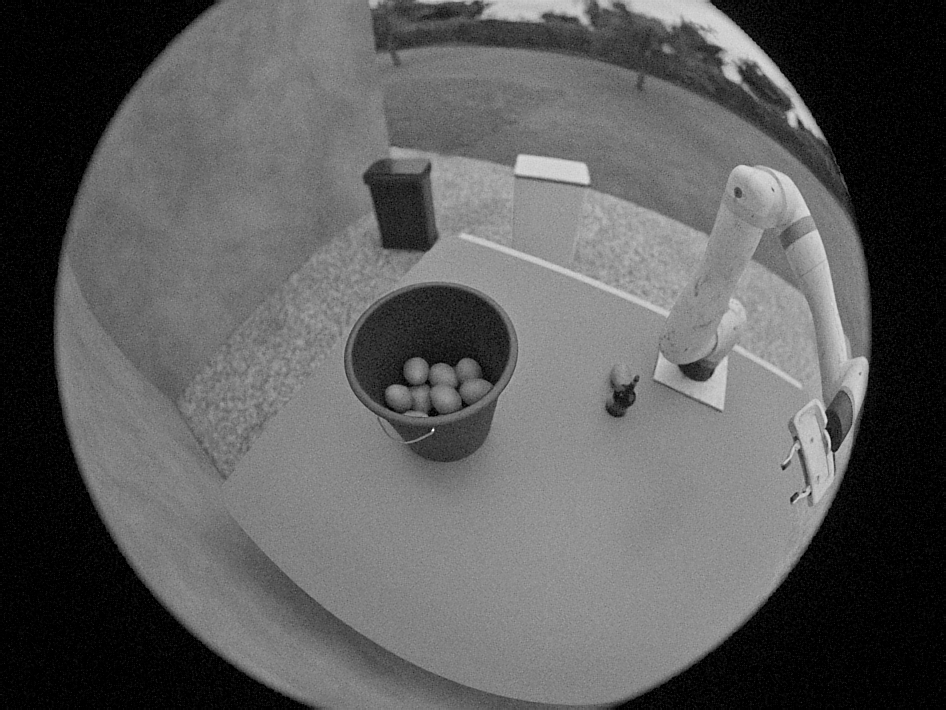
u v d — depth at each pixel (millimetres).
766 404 749
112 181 774
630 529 614
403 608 532
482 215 2773
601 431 780
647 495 660
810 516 812
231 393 1768
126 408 819
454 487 717
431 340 770
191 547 530
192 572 415
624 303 1041
